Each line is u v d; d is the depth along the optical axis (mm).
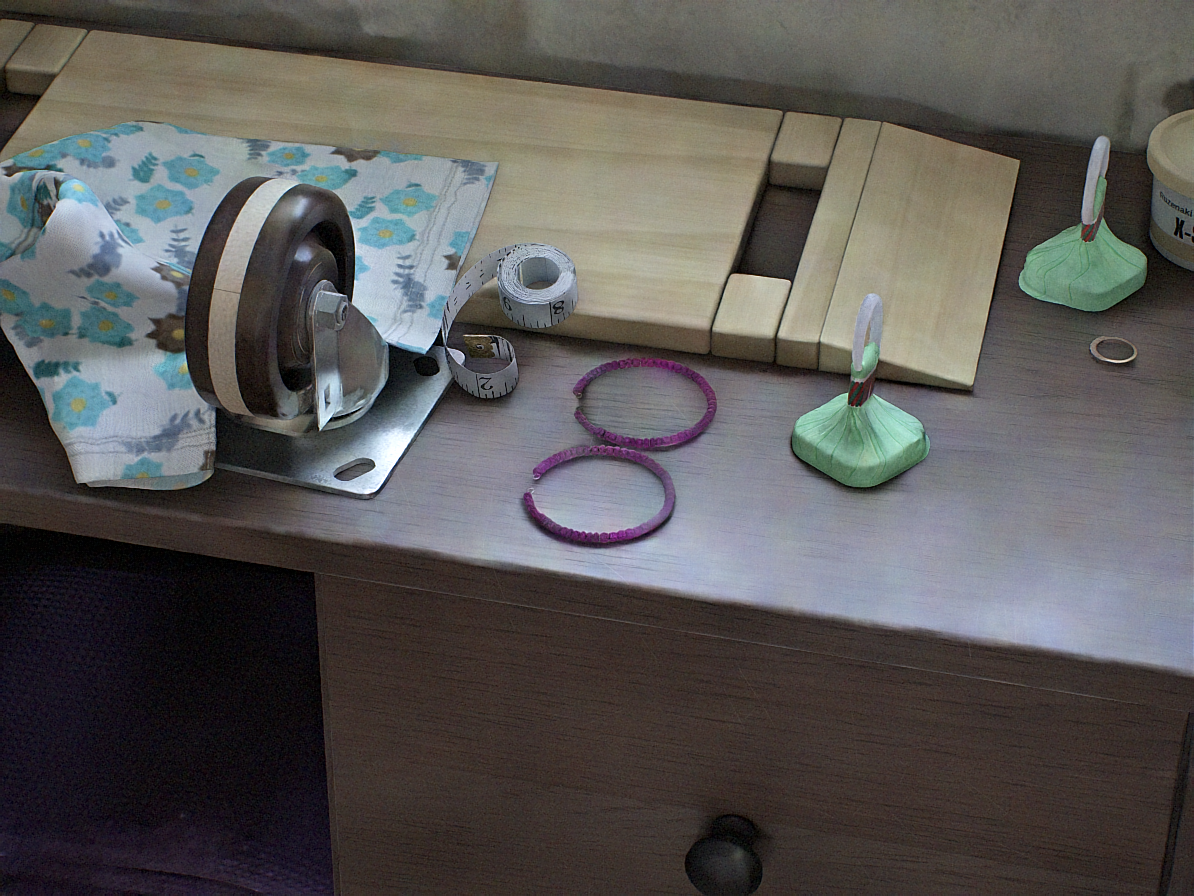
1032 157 1521
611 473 1307
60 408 1307
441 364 1366
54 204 1350
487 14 1587
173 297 1319
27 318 1339
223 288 1221
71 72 1549
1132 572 1255
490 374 1337
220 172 1466
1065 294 1412
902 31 1535
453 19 1594
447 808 1364
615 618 1258
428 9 1594
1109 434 1332
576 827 1352
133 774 1612
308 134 1501
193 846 1567
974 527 1278
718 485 1300
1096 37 1511
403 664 1318
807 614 1233
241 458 1308
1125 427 1337
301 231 1235
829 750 1289
